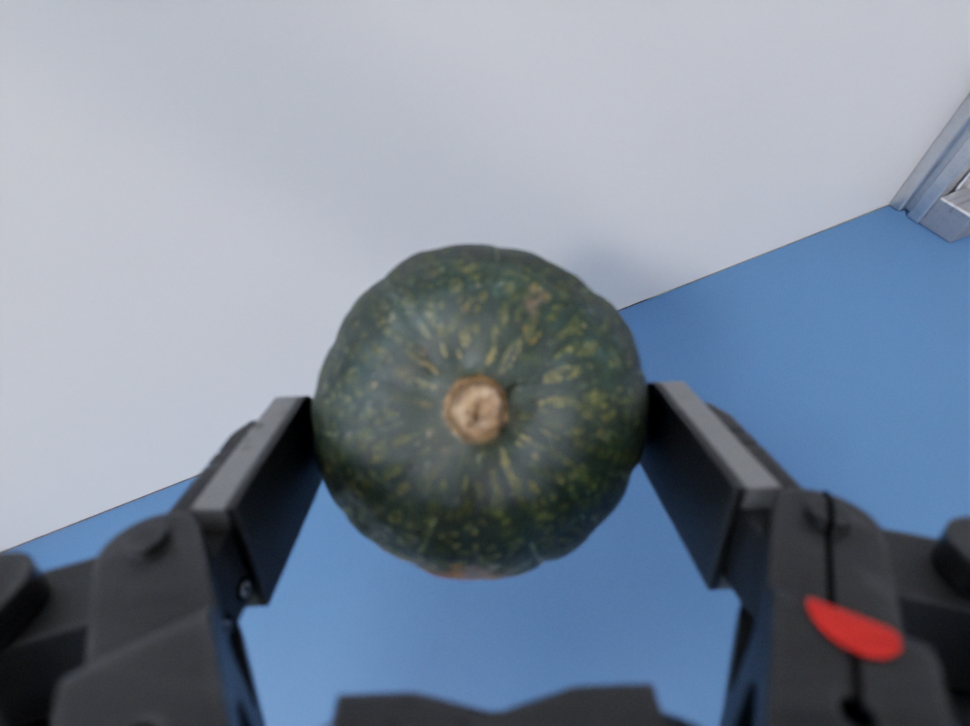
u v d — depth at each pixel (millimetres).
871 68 382
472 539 80
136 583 55
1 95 211
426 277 84
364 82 259
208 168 265
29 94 214
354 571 410
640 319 518
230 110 247
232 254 310
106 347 331
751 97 362
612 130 340
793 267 527
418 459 79
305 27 231
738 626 68
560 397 80
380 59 253
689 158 388
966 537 57
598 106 321
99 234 271
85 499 454
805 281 514
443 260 87
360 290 373
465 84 279
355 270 356
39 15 196
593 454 81
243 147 263
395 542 85
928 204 518
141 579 56
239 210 289
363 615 389
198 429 433
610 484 84
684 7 289
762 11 310
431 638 373
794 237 541
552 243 409
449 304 81
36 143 229
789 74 358
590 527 87
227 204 284
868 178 502
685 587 367
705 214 452
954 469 387
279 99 251
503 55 274
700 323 503
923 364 441
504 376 81
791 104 382
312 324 383
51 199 249
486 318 80
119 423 392
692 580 369
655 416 97
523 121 310
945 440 400
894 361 447
